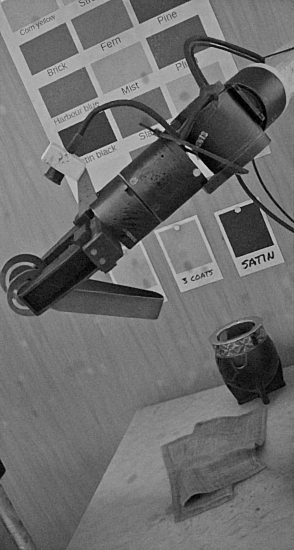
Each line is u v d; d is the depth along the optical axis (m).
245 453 0.816
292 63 0.671
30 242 1.099
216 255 1.033
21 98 1.029
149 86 0.977
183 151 0.573
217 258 1.034
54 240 1.088
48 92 1.015
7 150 1.060
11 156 1.062
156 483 0.870
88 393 1.161
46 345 1.151
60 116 1.022
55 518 1.265
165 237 1.042
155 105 0.984
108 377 1.142
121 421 1.163
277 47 0.921
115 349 1.122
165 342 1.097
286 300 1.029
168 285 1.066
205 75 0.954
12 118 1.042
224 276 1.040
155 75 0.970
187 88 0.966
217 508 0.761
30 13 0.984
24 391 1.191
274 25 0.912
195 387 1.109
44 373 1.169
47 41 0.991
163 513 0.797
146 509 0.820
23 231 1.096
